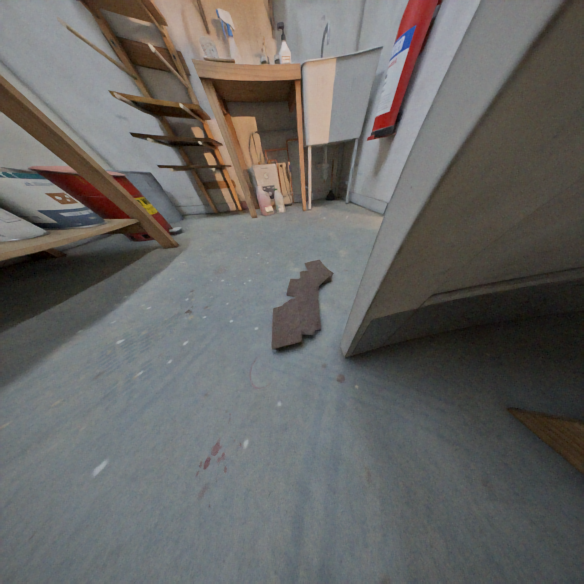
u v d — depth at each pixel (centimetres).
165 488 28.2
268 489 26.2
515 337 41.3
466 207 11.2
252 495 26.1
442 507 25.0
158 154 149.0
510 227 14.2
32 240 65.1
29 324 60.7
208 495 26.9
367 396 32.6
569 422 26.5
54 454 34.2
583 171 11.7
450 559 23.2
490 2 7.8
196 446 30.5
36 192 70.3
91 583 25.4
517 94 7.6
